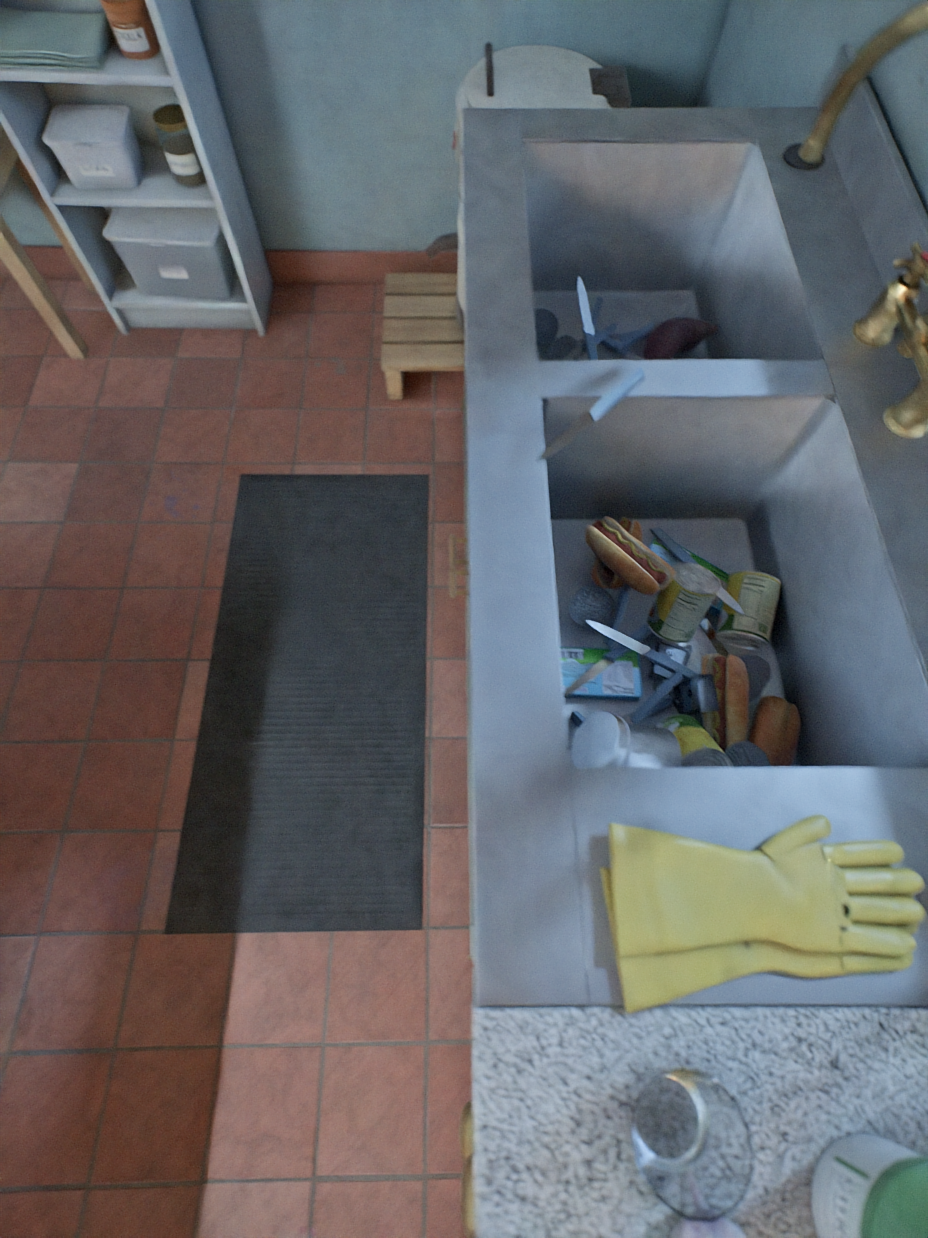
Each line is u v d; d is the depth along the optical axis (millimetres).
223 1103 1293
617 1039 578
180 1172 1250
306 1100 1296
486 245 1010
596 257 1315
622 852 619
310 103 1781
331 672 1663
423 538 1835
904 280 859
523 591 760
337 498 1885
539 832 647
